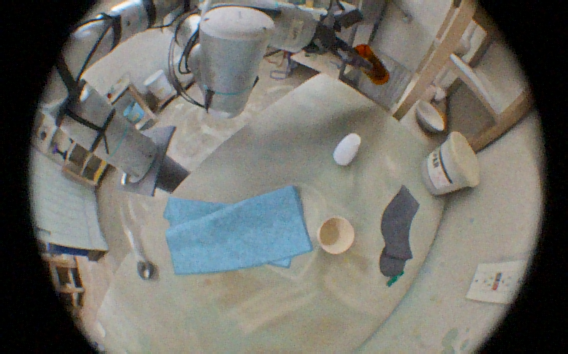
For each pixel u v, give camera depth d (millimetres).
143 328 159
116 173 1284
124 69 901
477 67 246
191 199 308
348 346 187
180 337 177
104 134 164
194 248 268
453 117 465
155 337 156
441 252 221
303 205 308
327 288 248
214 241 273
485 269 75
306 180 326
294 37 200
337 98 417
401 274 235
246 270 260
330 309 230
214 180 324
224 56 143
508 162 96
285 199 294
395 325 175
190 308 217
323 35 208
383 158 348
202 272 251
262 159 342
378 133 375
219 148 353
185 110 1588
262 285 250
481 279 72
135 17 84
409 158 350
